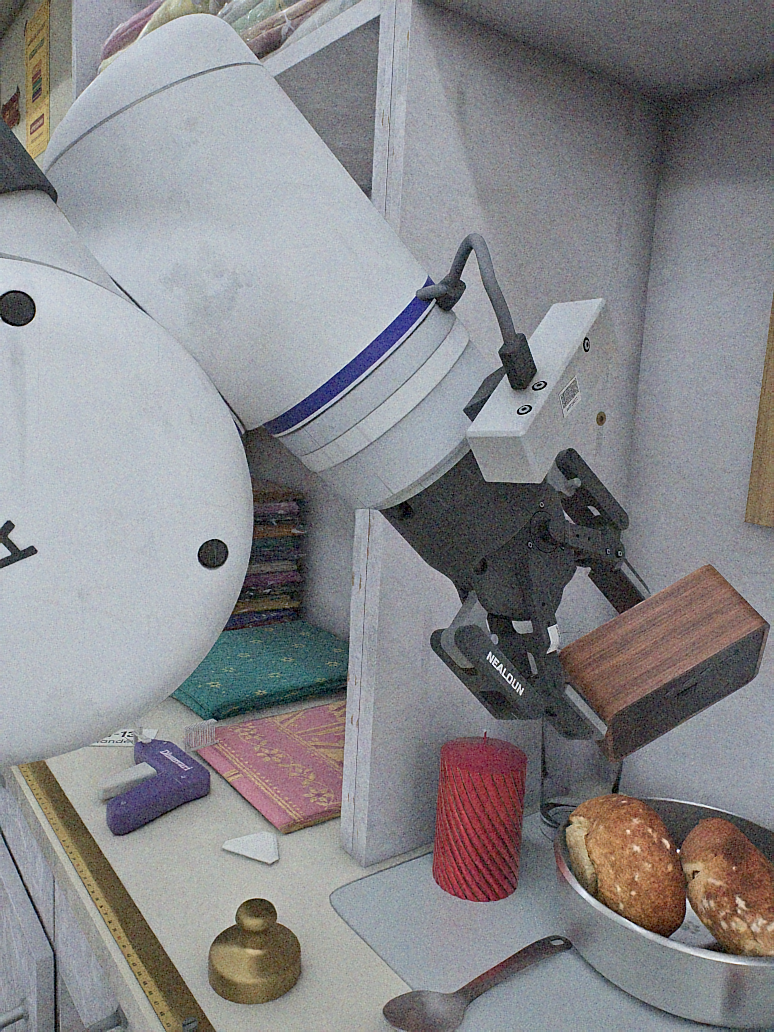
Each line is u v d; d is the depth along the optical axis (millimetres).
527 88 624
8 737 150
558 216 665
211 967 509
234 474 160
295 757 811
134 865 633
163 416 150
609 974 521
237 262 296
